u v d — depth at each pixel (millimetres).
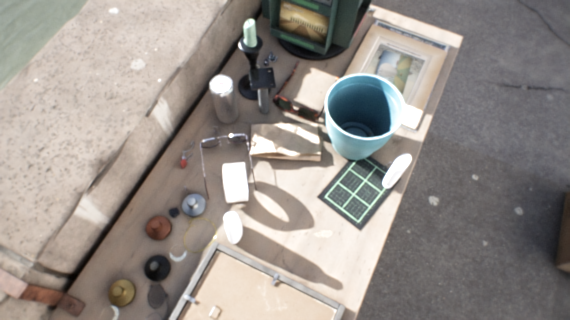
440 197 1767
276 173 995
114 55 980
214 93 929
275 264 898
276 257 905
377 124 1012
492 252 1663
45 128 890
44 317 867
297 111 1051
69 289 871
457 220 1722
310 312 846
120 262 897
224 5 1059
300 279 884
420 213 1734
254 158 1012
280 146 1007
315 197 968
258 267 879
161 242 917
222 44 1118
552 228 1710
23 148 867
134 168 955
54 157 858
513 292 1594
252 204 959
